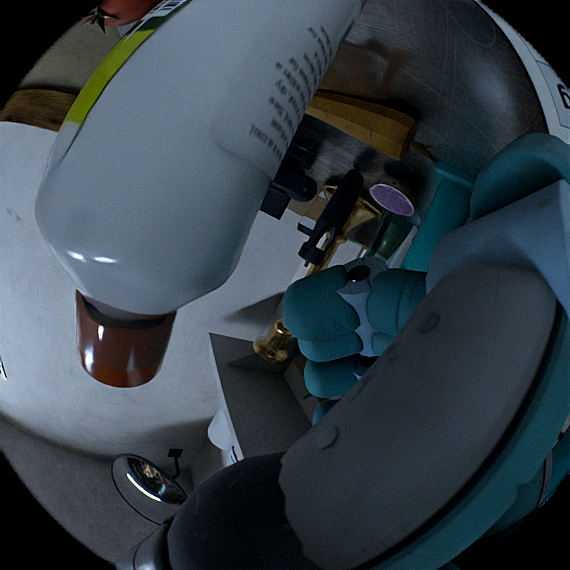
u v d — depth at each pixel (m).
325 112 0.131
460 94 0.069
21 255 0.321
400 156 0.124
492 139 0.081
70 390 0.523
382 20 0.050
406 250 0.312
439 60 0.057
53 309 0.423
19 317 0.358
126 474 0.534
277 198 0.406
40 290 0.385
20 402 0.398
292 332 0.070
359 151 0.213
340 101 0.123
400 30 0.052
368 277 0.061
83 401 0.562
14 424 0.370
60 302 0.430
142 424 0.722
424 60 0.063
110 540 0.283
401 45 0.061
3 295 0.305
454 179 0.137
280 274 0.699
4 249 0.277
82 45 0.159
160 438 0.797
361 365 0.086
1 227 0.251
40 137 0.240
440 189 0.151
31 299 0.374
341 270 0.066
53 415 0.507
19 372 0.385
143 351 0.054
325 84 0.125
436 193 0.154
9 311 0.330
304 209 0.640
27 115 0.168
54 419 0.513
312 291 0.066
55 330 0.442
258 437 0.373
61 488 0.353
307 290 0.067
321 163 0.318
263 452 0.344
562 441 0.061
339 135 0.200
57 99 0.211
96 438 0.647
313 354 0.082
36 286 0.374
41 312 0.403
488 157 0.097
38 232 0.336
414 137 0.123
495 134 0.076
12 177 0.228
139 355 0.053
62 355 0.475
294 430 0.431
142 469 0.557
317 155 0.292
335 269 0.068
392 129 0.112
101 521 0.366
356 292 0.059
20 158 0.223
